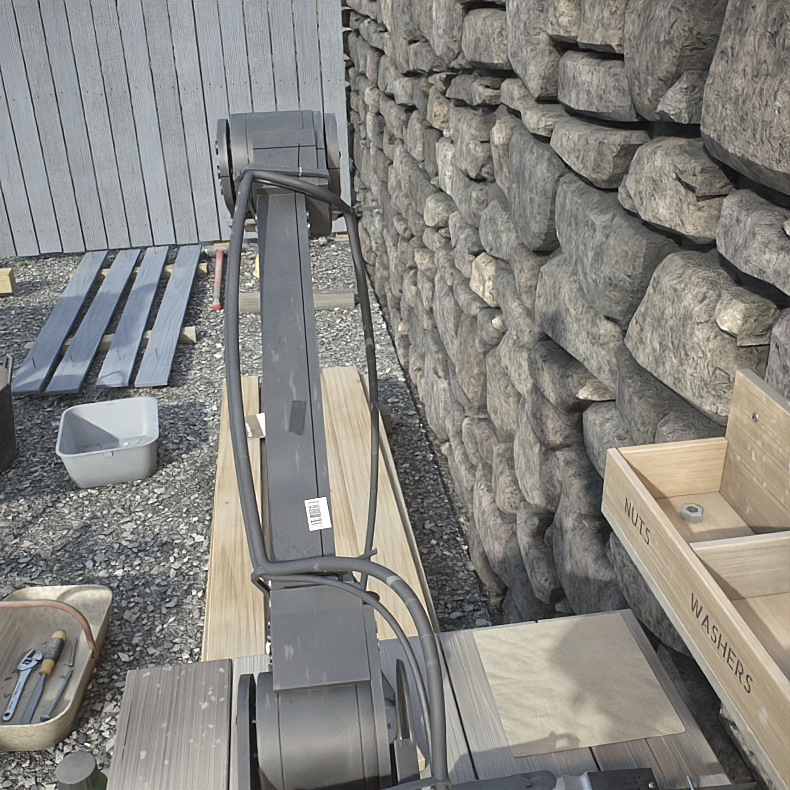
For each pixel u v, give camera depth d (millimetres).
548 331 1429
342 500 2250
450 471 2620
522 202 1512
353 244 600
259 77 4512
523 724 837
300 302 506
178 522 2479
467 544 2376
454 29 1978
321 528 421
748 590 618
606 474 726
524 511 1781
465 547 2322
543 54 1368
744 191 858
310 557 412
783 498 649
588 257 1191
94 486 2656
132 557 2335
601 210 1175
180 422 3023
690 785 723
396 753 347
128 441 2911
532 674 896
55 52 4314
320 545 416
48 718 1798
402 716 389
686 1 888
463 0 1837
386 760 352
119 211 4721
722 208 867
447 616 2087
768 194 853
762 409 668
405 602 352
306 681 363
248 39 4420
